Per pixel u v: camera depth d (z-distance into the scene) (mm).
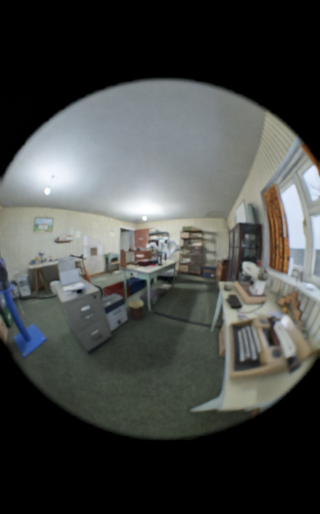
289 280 371
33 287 1164
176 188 1790
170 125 405
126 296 1891
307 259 244
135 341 950
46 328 566
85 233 2834
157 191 1939
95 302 799
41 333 424
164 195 2133
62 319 912
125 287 1865
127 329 1143
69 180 928
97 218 3184
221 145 556
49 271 1723
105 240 3669
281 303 377
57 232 1897
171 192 1976
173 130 472
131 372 522
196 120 299
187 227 3840
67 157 454
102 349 716
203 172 1175
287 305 342
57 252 1969
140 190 1864
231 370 142
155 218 4270
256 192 838
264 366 81
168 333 1127
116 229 4127
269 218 724
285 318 179
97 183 1329
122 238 5907
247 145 387
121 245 5919
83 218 2661
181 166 1105
